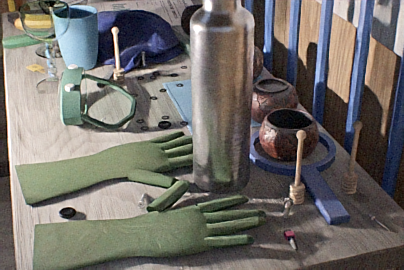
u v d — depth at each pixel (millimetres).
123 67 1230
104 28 1334
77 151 970
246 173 868
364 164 1125
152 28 1301
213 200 829
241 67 774
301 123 971
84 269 734
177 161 917
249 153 861
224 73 770
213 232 775
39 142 995
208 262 743
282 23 1386
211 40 751
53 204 848
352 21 1048
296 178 829
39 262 735
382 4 952
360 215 820
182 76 1213
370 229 794
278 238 780
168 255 743
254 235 786
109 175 896
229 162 837
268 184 885
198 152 847
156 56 1280
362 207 835
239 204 833
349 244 769
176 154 937
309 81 1297
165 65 1261
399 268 813
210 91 786
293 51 1189
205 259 747
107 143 990
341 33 1132
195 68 787
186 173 912
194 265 738
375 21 979
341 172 910
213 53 759
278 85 1037
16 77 1217
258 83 1035
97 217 822
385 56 1002
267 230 795
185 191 850
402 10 903
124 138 1004
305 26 1274
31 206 845
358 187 876
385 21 951
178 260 746
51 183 878
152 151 943
